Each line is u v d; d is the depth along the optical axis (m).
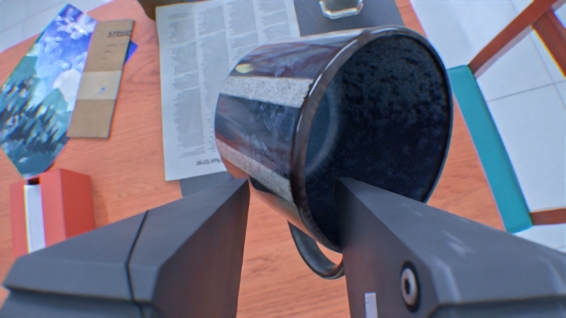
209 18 0.456
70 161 0.442
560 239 0.974
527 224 0.606
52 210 0.363
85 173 0.434
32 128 0.466
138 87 0.452
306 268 0.366
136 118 0.441
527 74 1.111
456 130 0.376
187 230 0.059
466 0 1.210
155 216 0.069
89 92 0.459
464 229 0.056
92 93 0.458
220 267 0.078
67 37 0.496
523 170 1.042
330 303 0.354
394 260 0.055
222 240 0.081
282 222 0.381
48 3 1.544
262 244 0.379
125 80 0.458
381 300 0.062
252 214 0.388
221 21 0.451
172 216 0.069
